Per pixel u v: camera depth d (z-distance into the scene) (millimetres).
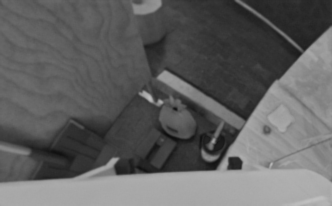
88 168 429
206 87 1111
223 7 1180
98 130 437
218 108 1130
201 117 1089
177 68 955
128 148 762
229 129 1203
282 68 1626
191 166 1036
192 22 988
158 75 836
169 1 813
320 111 530
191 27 988
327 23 1120
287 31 1369
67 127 258
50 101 176
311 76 403
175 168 966
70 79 205
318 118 565
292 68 398
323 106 501
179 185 53
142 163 824
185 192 51
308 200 74
